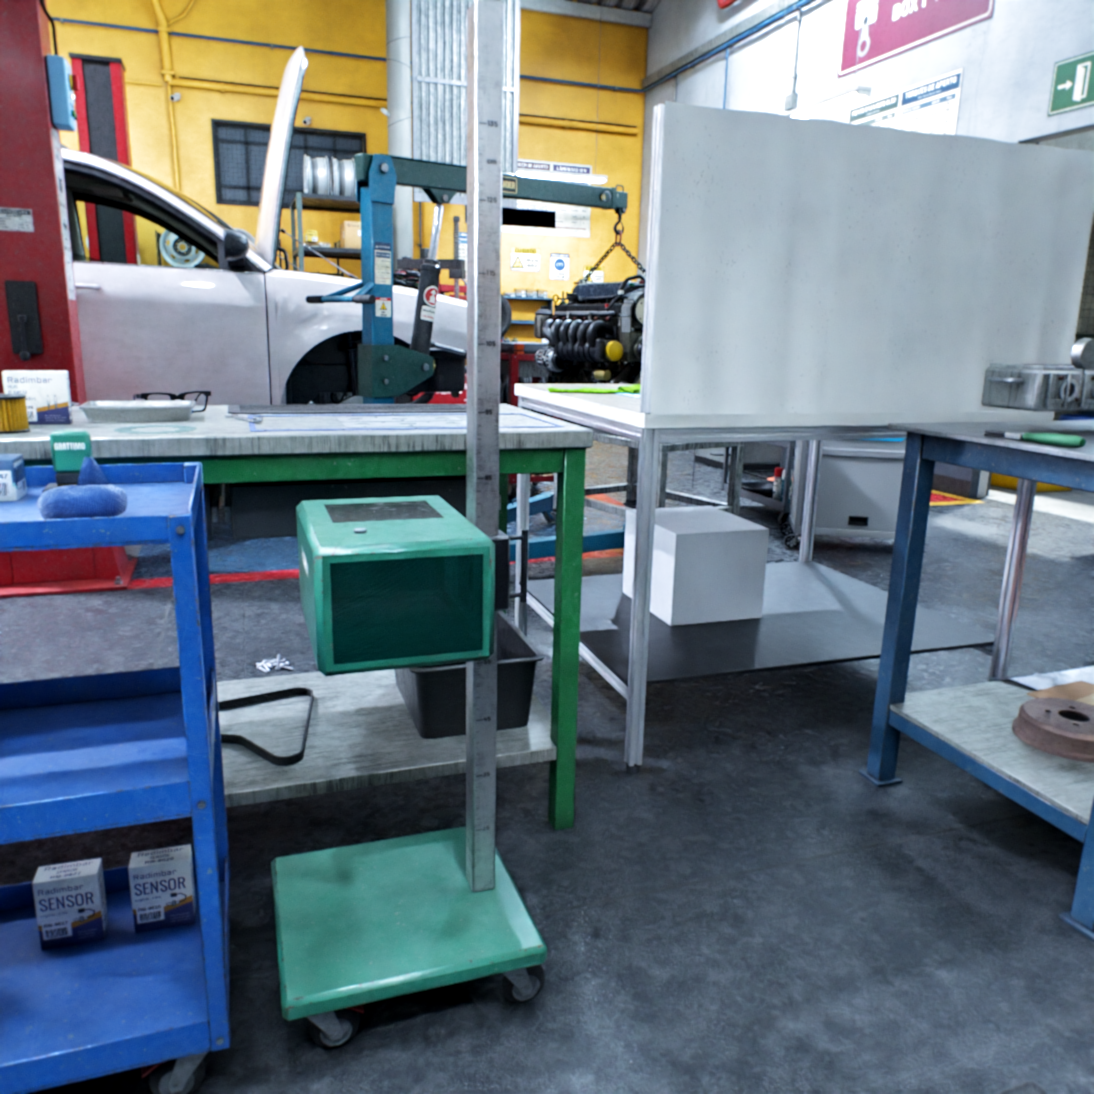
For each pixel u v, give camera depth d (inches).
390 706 81.82
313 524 50.06
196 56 347.11
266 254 176.89
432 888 59.66
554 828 76.46
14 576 140.60
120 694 57.35
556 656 73.34
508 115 339.62
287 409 77.10
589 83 397.39
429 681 73.73
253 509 65.27
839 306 80.86
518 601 119.98
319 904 57.73
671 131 71.66
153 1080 48.16
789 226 77.26
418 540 46.94
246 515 65.20
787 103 304.29
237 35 350.06
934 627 104.43
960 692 87.13
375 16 364.75
